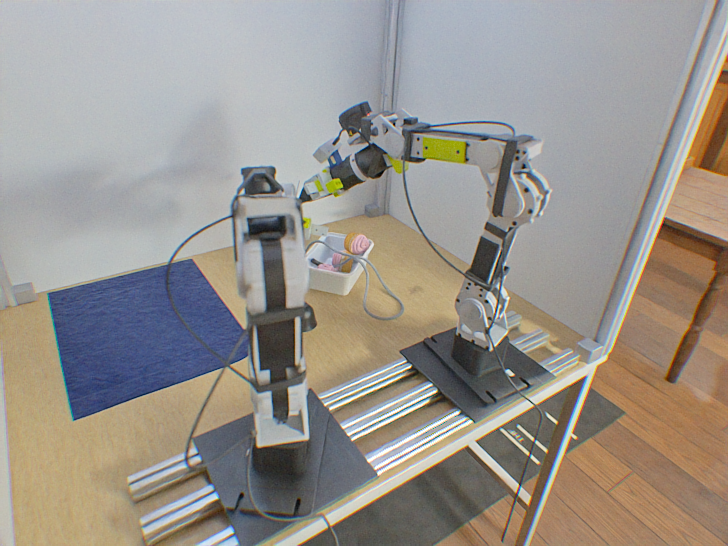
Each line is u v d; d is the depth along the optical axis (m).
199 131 1.278
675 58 0.865
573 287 1.165
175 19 1.133
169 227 1.350
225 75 1.251
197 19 1.158
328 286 1.274
